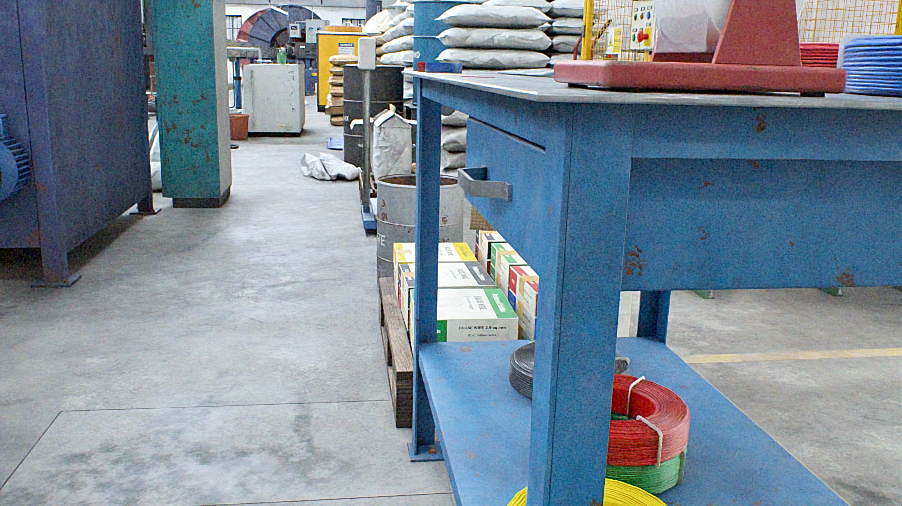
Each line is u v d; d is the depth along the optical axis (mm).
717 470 1154
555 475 597
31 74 2665
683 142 553
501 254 2132
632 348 1652
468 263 2266
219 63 4363
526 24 5147
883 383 2129
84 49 3116
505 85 644
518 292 1932
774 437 1800
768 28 555
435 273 1626
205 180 4339
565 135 534
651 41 2571
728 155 560
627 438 1045
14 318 2474
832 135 568
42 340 2290
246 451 1676
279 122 8393
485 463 1159
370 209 4064
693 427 1292
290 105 8367
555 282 561
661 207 610
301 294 2813
